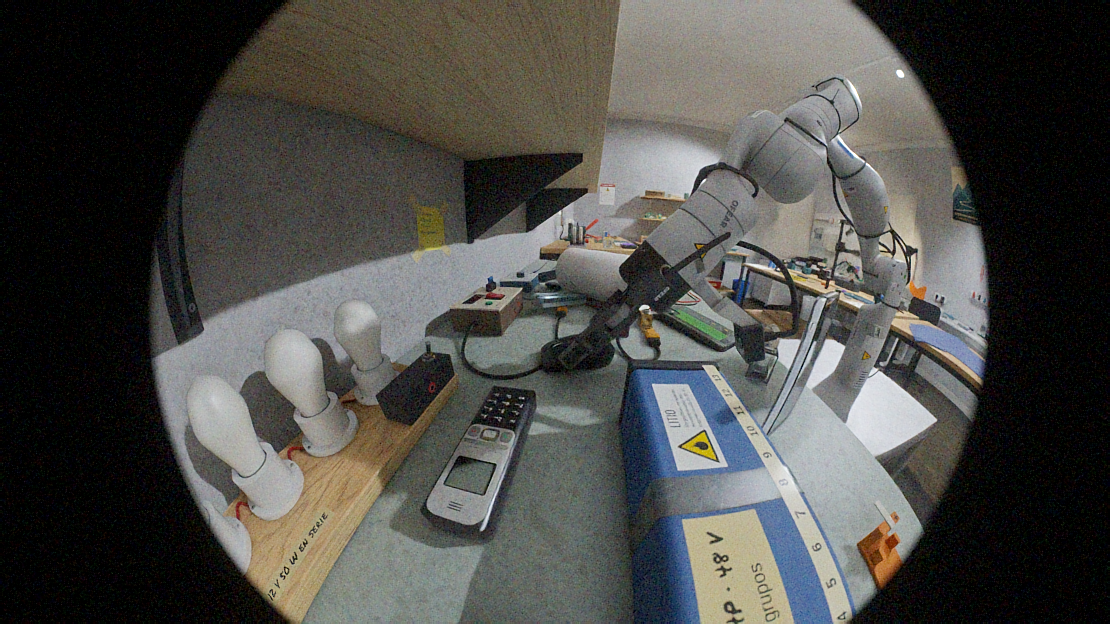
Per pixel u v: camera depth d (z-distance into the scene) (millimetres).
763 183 182
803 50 729
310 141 134
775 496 72
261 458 69
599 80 173
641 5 851
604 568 97
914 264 1114
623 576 91
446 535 109
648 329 387
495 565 96
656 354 326
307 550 54
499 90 187
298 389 107
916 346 386
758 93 1533
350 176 197
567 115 255
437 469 155
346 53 78
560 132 315
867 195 227
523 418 190
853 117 153
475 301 393
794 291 196
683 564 56
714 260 206
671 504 80
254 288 110
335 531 74
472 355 323
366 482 112
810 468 132
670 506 79
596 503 139
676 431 119
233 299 90
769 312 1649
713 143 2636
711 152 2689
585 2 80
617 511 133
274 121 88
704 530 66
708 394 147
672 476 93
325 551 61
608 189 3063
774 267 1613
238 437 55
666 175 2900
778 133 144
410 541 99
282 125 98
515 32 106
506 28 101
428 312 382
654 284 221
